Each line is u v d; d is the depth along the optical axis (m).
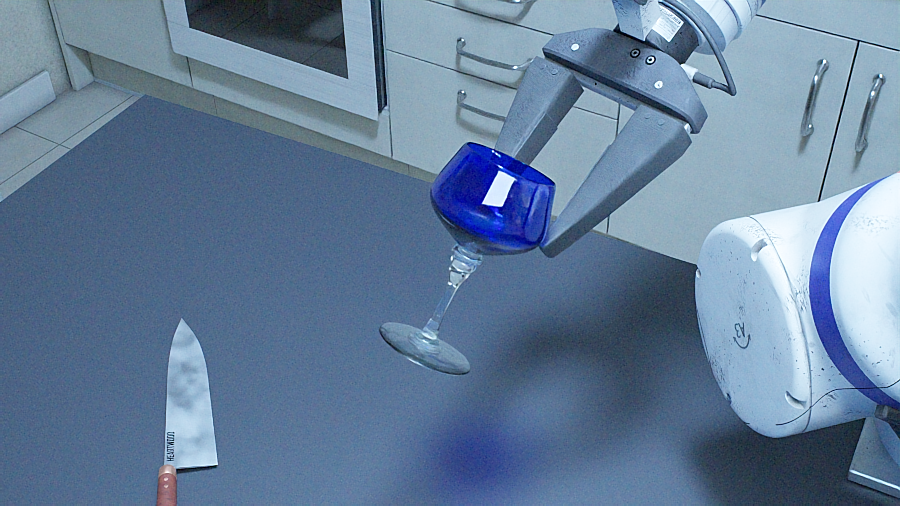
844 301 0.665
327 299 1.140
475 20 2.196
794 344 0.722
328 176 1.300
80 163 1.327
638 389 1.039
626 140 0.789
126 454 0.990
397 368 1.065
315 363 1.071
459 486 0.958
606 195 0.781
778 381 0.751
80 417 1.024
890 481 0.938
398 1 2.273
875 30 1.778
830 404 0.741
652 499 0.944
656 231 2.260
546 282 1.154
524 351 1.079
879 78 1.814
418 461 0.979
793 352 0.724
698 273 0.851
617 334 1.095
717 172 2.097
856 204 0.686
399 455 0.984
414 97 2.405
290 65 2.493
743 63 1.936
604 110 2.154
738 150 2.044
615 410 1.020
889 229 0.660
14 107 2.933
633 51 0.811
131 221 1.242
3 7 2.815
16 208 1.263
